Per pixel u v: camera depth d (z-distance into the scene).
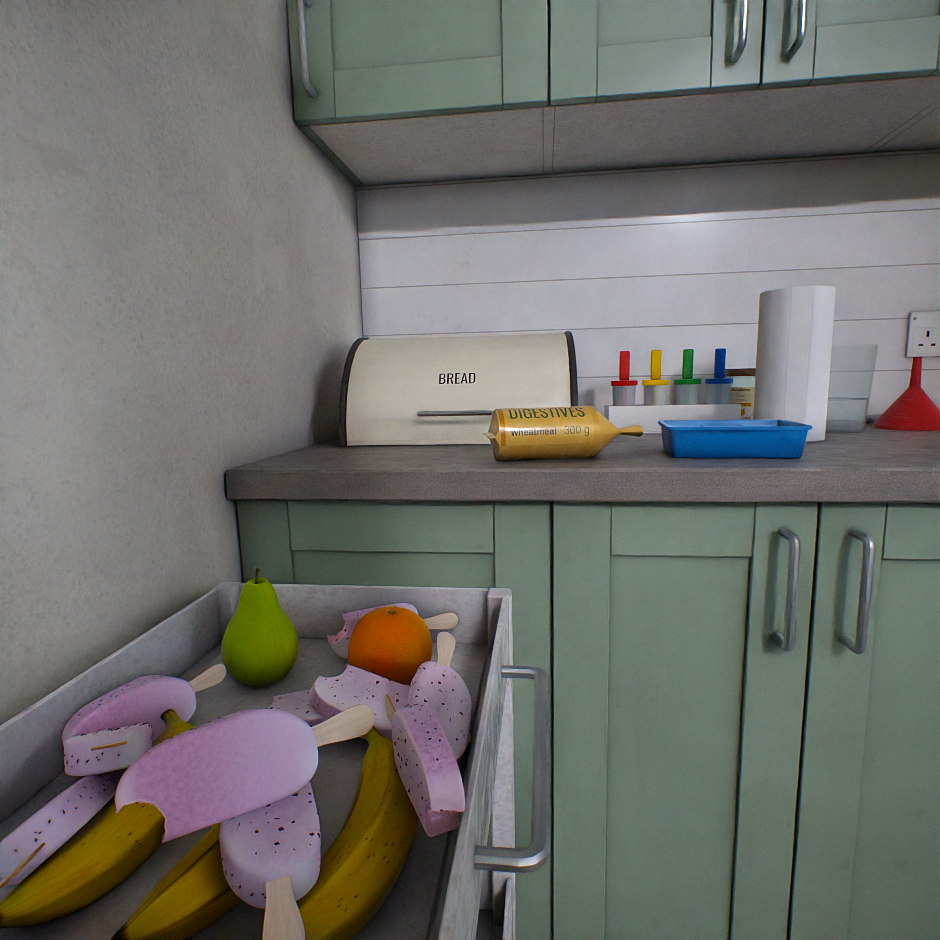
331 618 0.629
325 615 0.630
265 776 0.300
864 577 0.631
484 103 0.886
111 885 0.320
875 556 0.662
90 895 0.310
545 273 1.213
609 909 0.783
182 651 0.563
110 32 0.537
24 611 0.447
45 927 0.302
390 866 0.306
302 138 0.964
